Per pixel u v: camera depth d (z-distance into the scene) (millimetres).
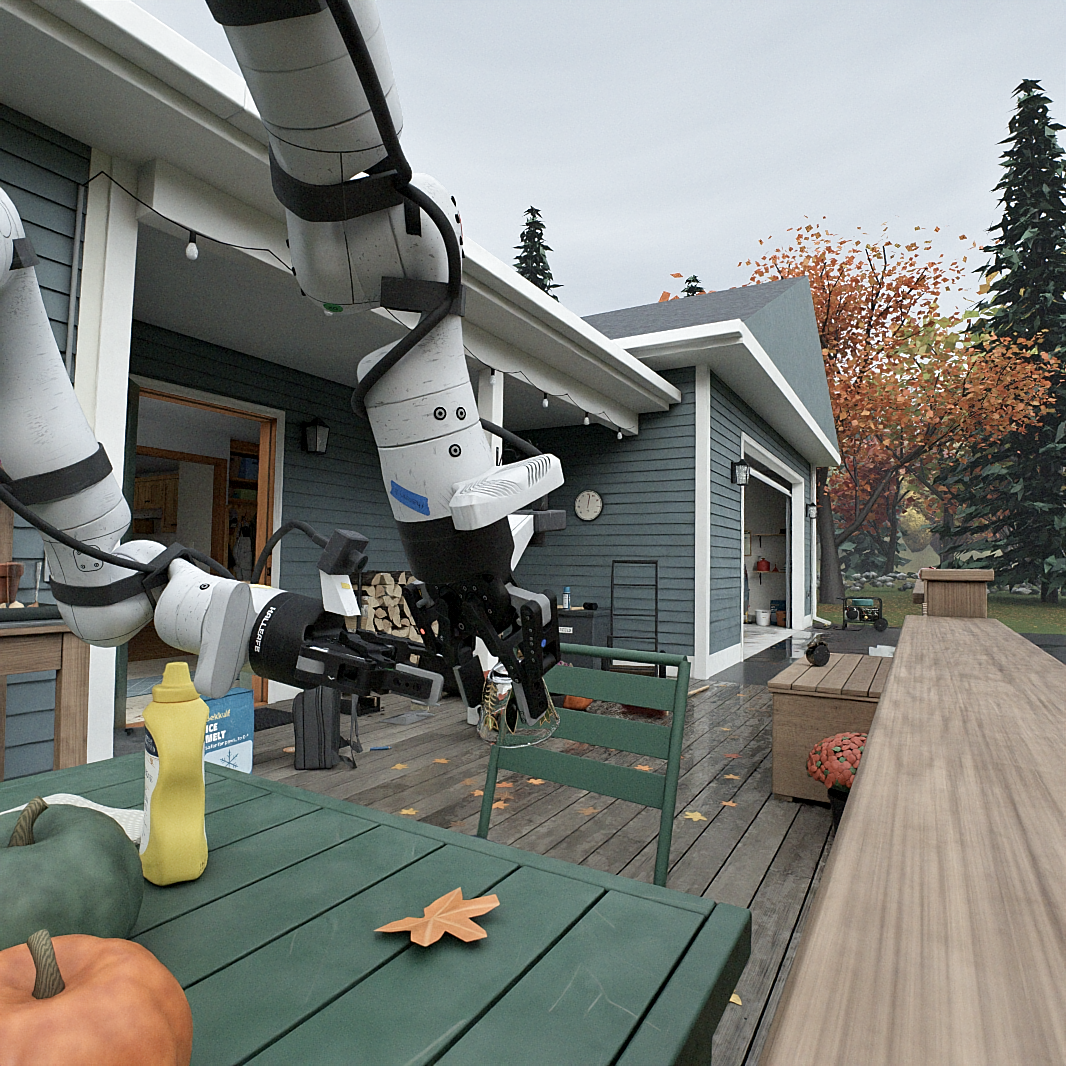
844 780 2353
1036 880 169
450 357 408
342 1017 413
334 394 5284
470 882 600
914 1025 114
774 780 2924
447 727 4144
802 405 8288
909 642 729
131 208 2427
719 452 6540
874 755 286
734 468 6972
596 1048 390
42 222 2183
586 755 3583
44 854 407
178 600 556
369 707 4510
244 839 679
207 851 617
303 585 5004
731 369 6308
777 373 6854
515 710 490
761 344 6180
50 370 504
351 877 604
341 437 5356
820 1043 110
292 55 280
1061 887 165
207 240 2603
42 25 1778
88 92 2035
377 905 555
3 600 1880
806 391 8604
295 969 462
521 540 497
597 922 534
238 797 800
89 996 280
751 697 5229
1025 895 161
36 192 2164
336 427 5306
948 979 128
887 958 135
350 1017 413
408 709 4630
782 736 2917
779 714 2928
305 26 272
